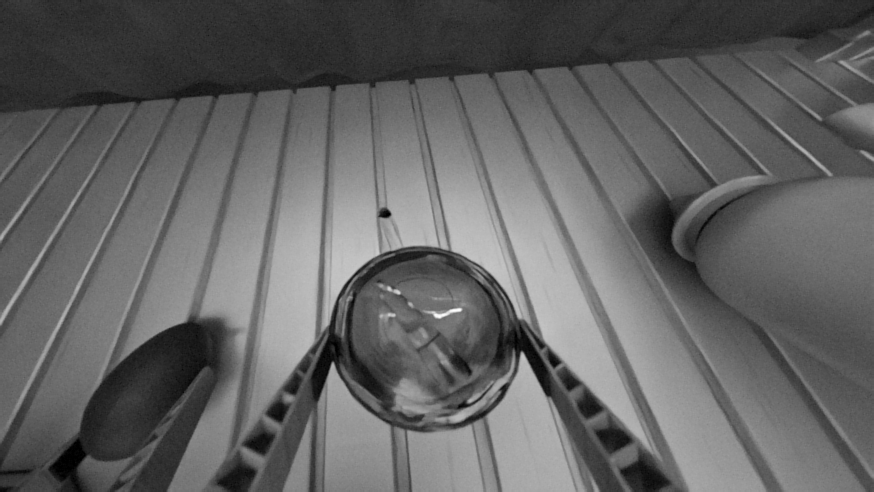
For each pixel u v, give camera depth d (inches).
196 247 10.36
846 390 7.26
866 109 6.42
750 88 13.34
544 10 12.31
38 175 12.67
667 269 9.09
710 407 7.21
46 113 15.02
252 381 8.37
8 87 13.82
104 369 8.41
